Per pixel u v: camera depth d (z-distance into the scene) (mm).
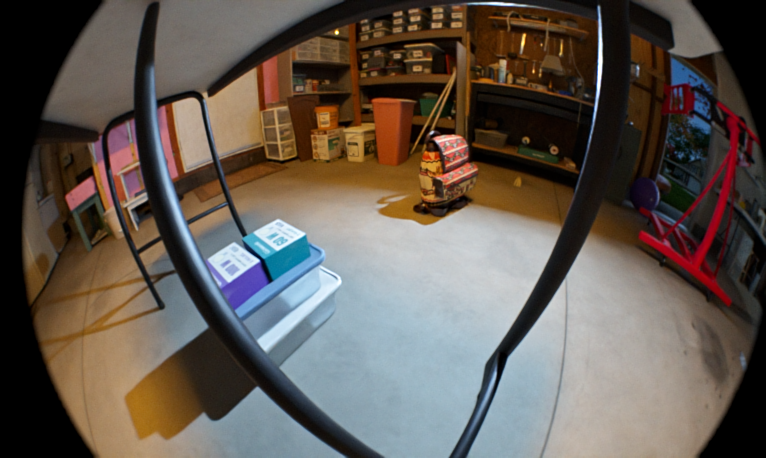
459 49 1586
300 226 1058
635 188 1401
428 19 1859
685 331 351
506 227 1084
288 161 2230
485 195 1439
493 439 325
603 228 1115
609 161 105
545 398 384
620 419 250
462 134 2133
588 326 543
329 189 1474
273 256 416
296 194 1410
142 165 59
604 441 222
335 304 620
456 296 701
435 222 1109
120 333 358
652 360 346
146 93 54
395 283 752
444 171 1027
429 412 397
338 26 214
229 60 305
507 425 348
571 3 78
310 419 87
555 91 1765
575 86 1596
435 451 318
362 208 1228
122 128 767
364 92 2796
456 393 434
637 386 303
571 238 149
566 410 340
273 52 278
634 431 193
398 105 1637
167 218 66
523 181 1780
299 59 1803
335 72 2586
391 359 517
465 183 1140
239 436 287
